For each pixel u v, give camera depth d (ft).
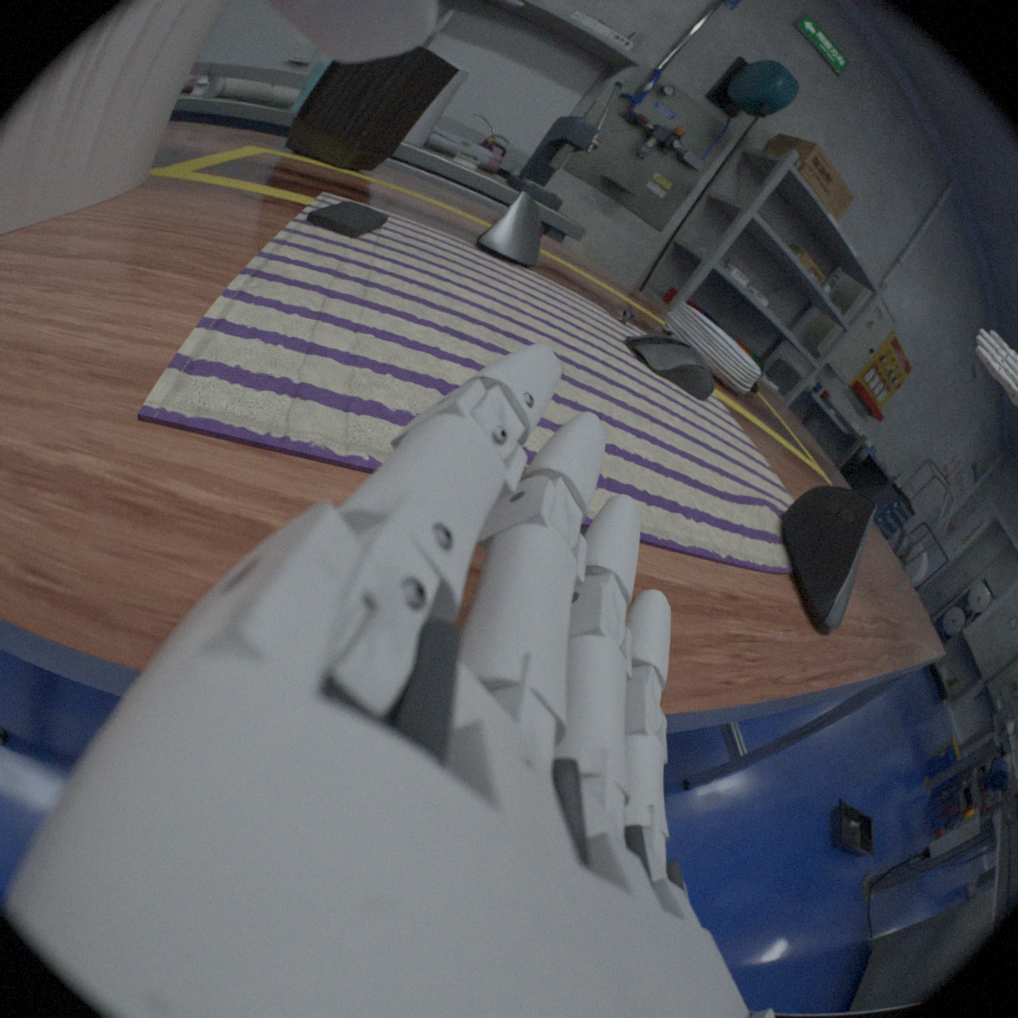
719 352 1.839
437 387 0.586
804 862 3.410
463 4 2.557
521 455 0.220
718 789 3.707
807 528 0.885
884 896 3.343
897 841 4.402
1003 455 11.525
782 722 4.955
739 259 5.676
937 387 8.152
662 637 0.304
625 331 1.484
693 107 3.798
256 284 0.543
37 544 0.199
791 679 0.588
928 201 4.230
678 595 0.568
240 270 0.562
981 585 18.530
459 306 0.836
